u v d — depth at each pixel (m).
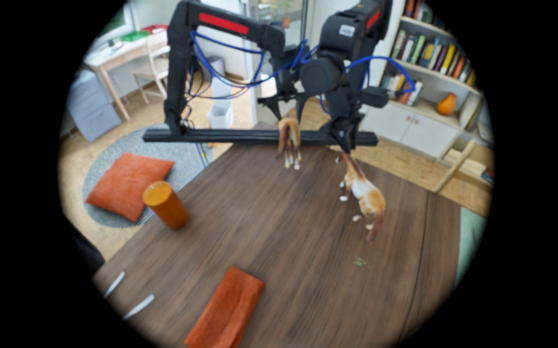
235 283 0.409
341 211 0.548
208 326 0.349
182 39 0.449
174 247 0.472
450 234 0.489
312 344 0.341
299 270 0.443
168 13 2.419
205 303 0.391
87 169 1.606
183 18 0.412
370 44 0.490
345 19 0.309
